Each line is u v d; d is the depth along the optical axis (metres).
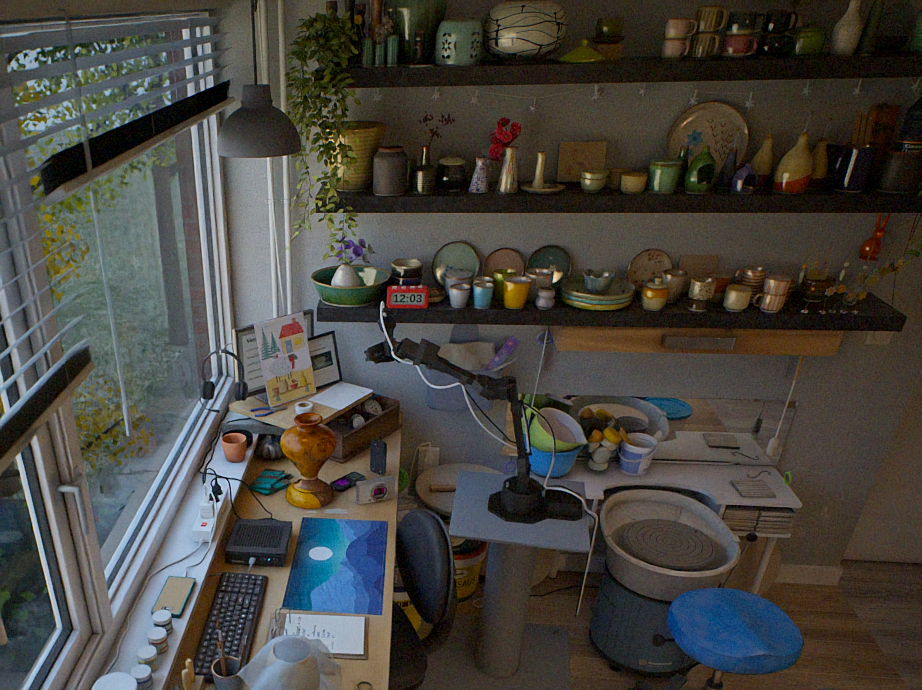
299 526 2.577
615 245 2.827
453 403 3.101
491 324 2.776
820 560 3.393
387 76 2.413
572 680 3.003
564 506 2.606
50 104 1.431
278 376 2.937
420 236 2.897
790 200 2.450
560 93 2.579
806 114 2.543
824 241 2.732
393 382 3.214
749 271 2.688
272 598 2.270
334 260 2.984
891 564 3.547
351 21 2.498
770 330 2.679
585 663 3.077
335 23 2.345
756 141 2.600
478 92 2.629
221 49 2.660
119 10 1.611
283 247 2.983
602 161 2.625
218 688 1.895
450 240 2.891
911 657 3.056
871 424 3.051
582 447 3.058
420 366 3.163
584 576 2.744
